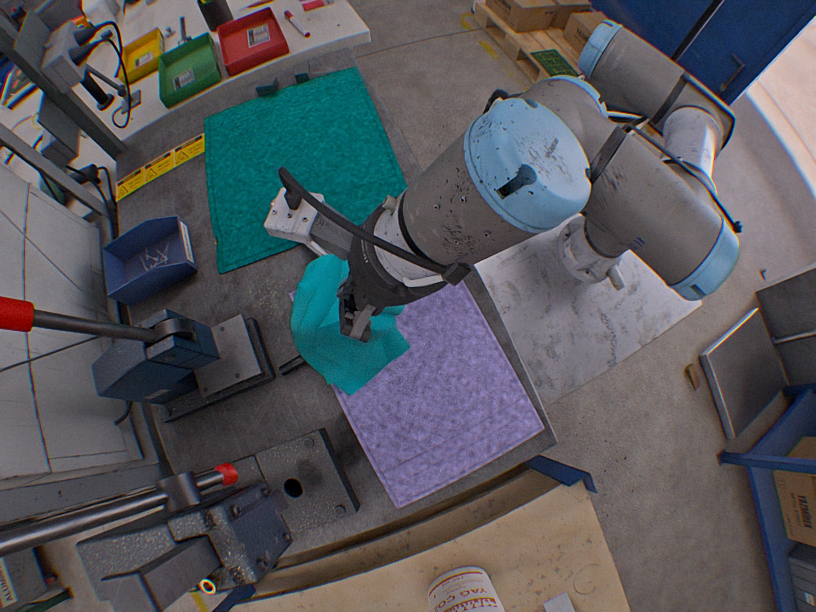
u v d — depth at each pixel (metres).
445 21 1.885
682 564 1.171
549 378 0.624
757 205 1.617
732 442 1.302
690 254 0.188
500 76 1.762
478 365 0.566
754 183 1.656
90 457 0.416
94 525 0.183
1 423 0.278
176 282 0.604
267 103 0.691
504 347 0.577
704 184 0.195
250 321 0.565
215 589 0.206
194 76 0.727
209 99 0.738
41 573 1.033
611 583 0.434
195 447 0.537
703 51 1.294
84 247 0.583
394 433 0.543
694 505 1.241
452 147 0.176
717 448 1.300
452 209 0.180
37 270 0.428
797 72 2.045
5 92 0.873
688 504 1.244
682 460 1.297
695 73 1.421
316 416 0.553
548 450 1.332
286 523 0.472
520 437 0.540
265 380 0.546
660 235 0.195
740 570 1.129
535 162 0.146
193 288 0.601
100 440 0.456
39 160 0.441
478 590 0.371
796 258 1.538
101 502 0.770
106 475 0.405
